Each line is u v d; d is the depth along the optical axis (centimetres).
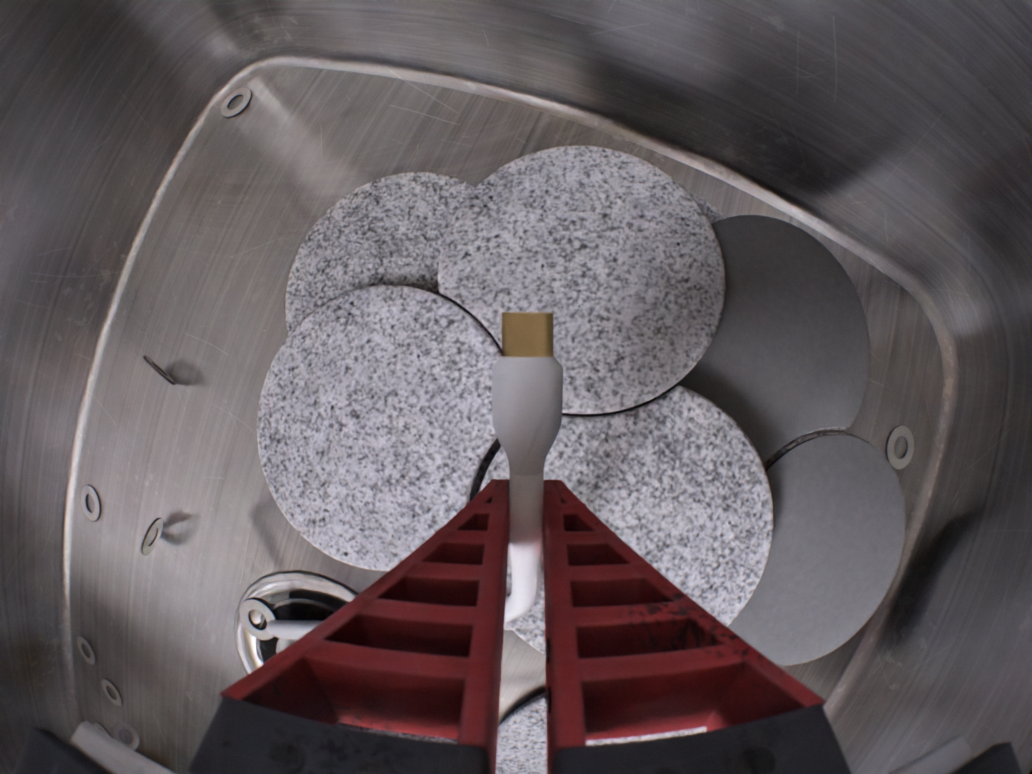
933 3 5.1
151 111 15.4
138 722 16.3
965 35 5.2
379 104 18.2
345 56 18.1
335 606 16.5
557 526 8.0
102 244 16.2
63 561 17.0
